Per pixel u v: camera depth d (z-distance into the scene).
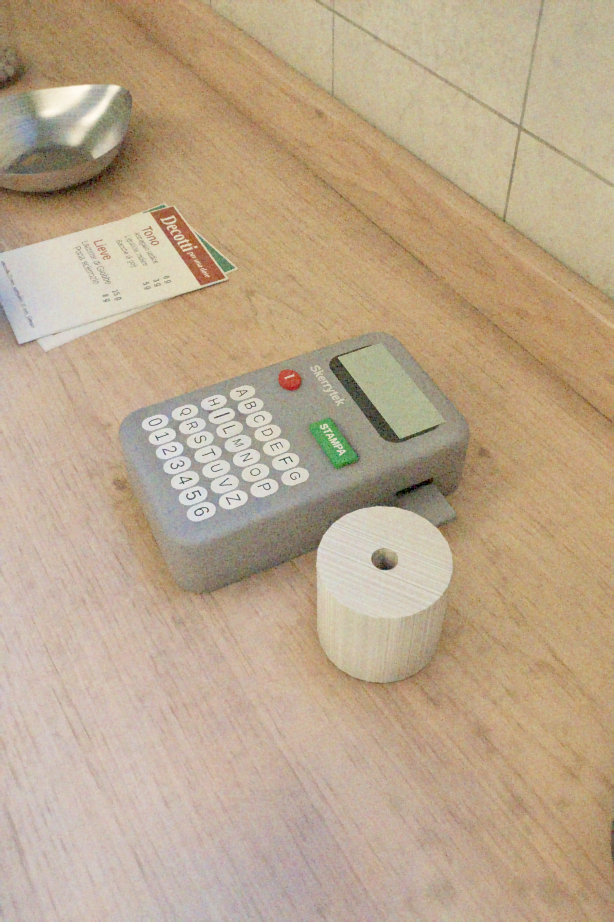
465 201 0.570
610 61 0.440
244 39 0.737
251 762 0.385
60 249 0.638
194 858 0.358
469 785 0.377
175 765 0.384
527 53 0.485
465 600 0.439
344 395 0.474
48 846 0.362
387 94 0.612
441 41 0.542
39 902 0.348
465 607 0.436
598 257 0.502
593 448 0.506
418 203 0.598
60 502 0.483
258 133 0.752
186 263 0.625
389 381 0.480
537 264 0.524
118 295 0.601
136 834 0.365
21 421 0.525
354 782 0.378
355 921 0.342
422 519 0.400
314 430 0.453
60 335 0.576
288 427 0.459
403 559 0.385
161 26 0.848
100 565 0.455
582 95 0.464
